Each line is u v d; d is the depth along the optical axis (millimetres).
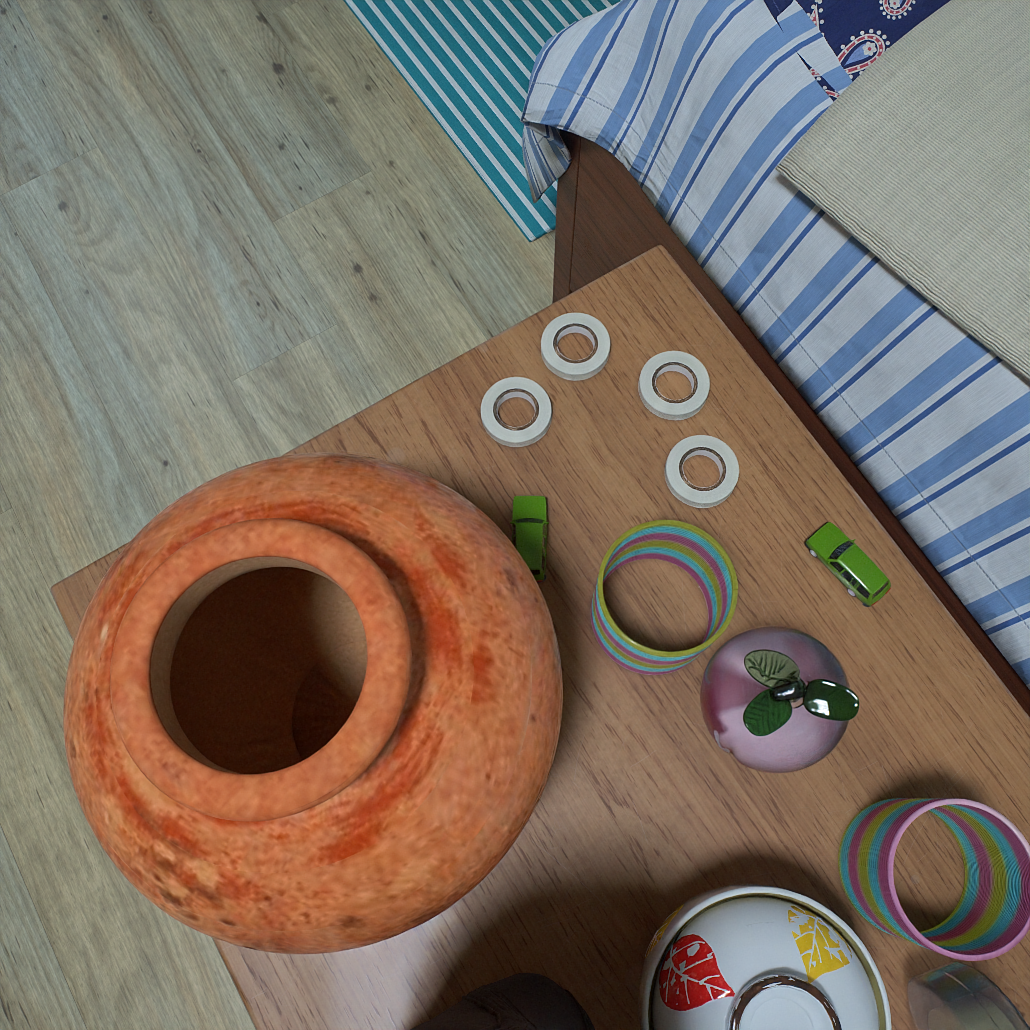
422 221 1184
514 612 376
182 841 333
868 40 567
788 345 656
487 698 353
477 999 399
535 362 608
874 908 463
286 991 493
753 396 597
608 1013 487
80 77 1273
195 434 1098
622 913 502
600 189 796
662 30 650
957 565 609
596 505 576
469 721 347
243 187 1207
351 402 1106
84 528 1063
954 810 477
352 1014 489
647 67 680
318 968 496
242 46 1283
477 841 355
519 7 1285
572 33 700
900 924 436
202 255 1176
